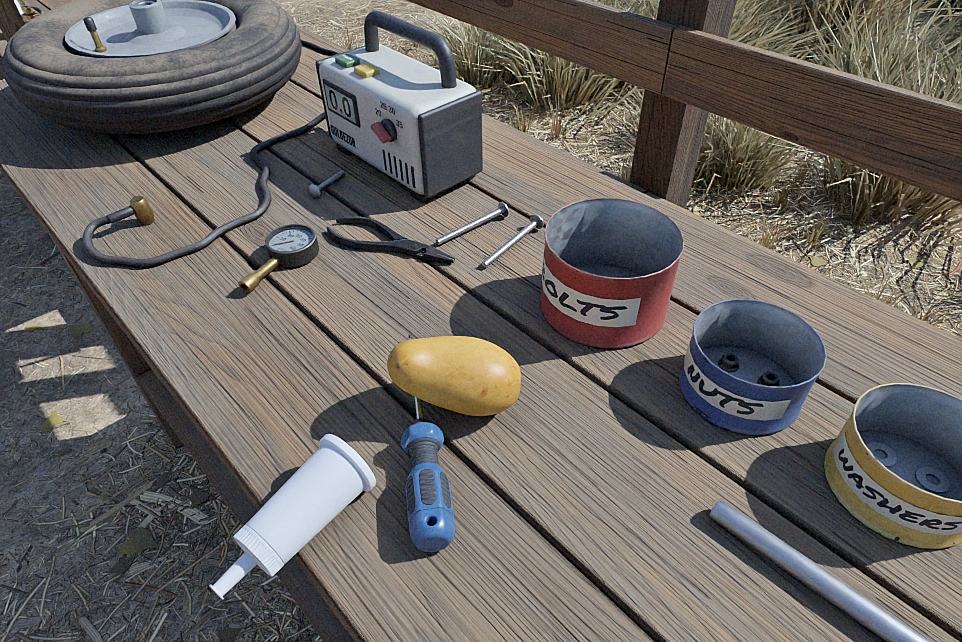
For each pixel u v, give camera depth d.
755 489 0.488
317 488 0.446
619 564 0.445
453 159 0.757
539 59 2.832
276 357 0.594
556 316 0.602
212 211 0.771
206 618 1.271
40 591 1.318
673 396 0.553
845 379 0.565
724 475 0.496
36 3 2.133
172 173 0.836
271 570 0.426
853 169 2.206
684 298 0.645
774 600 0.426
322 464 0.455
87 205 0.784
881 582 0.438
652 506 0.477
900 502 0.432
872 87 1.063
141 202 0.734
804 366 0.539
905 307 1.892
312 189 0.778
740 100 1.239
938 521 0.427
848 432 0.465
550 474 0.498
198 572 1.339
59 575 1.341
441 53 0.710
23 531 1.415
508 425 0.533
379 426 0.534
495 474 0.499
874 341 0.598
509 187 0.802
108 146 0.891
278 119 0.945
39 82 0.817
